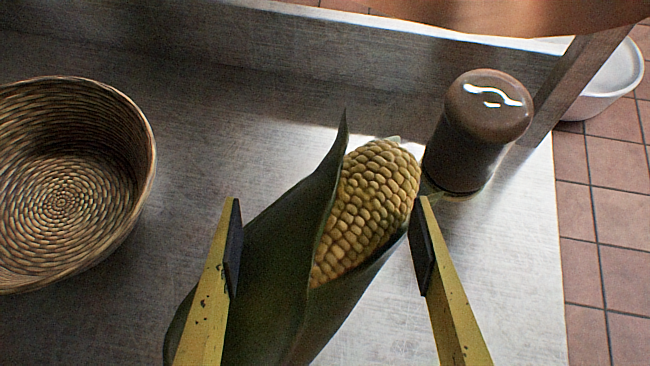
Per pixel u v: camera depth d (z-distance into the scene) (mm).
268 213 198
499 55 454
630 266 1390
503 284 423
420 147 492
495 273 427
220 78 528
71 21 520
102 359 380
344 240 178
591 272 1377
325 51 491
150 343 387
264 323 169
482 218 454
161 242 431
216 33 496
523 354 394
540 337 401
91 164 462
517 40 449
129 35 523
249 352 170
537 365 390
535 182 476
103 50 543
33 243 421
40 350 382
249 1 462
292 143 489
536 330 404
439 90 512
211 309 141
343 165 191
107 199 444
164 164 471
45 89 439
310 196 183
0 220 430
